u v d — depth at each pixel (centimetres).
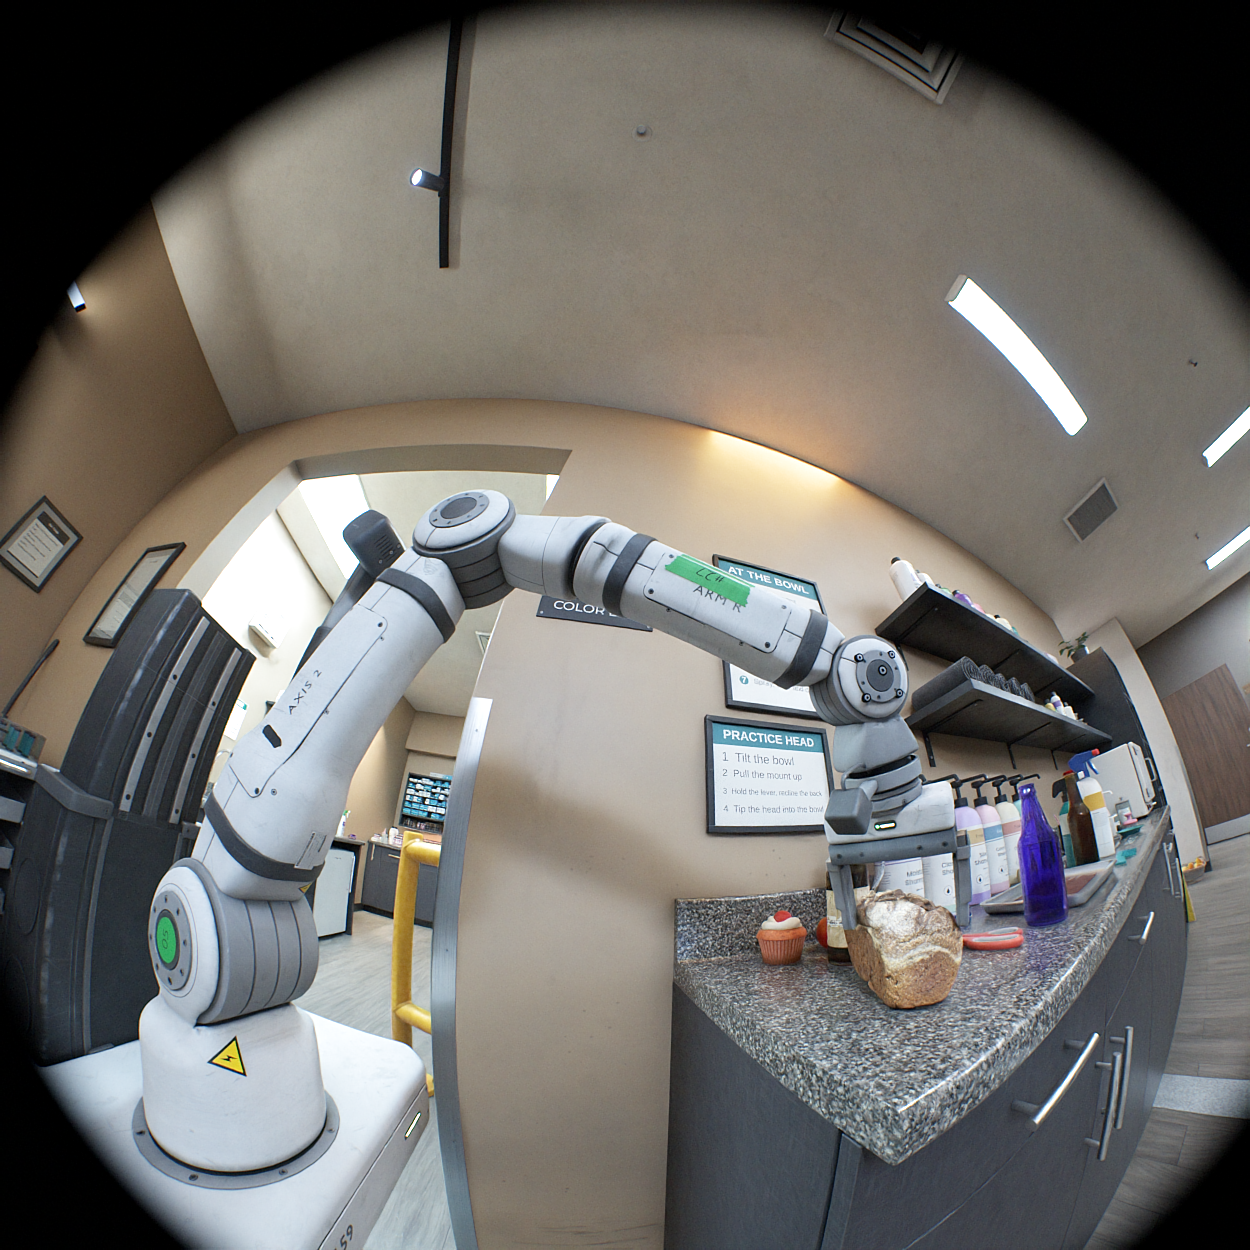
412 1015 73.1
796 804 61.3
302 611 194.1
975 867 49.6
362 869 299.2
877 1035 15.7
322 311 50.8
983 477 127.9
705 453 120.5
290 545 161.8
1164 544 93.6
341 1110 9.7
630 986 42.3
